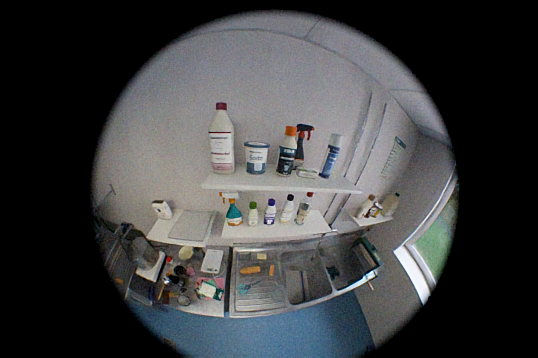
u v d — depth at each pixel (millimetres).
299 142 468
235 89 344
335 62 286
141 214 607
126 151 326
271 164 565
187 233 495
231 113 401
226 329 784
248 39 204
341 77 334
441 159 320
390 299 634
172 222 537
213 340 608
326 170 478
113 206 472
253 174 422
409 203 729
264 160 405
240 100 376
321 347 624
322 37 172
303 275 1059
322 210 875
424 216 536
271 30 175
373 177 750
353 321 866
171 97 285
